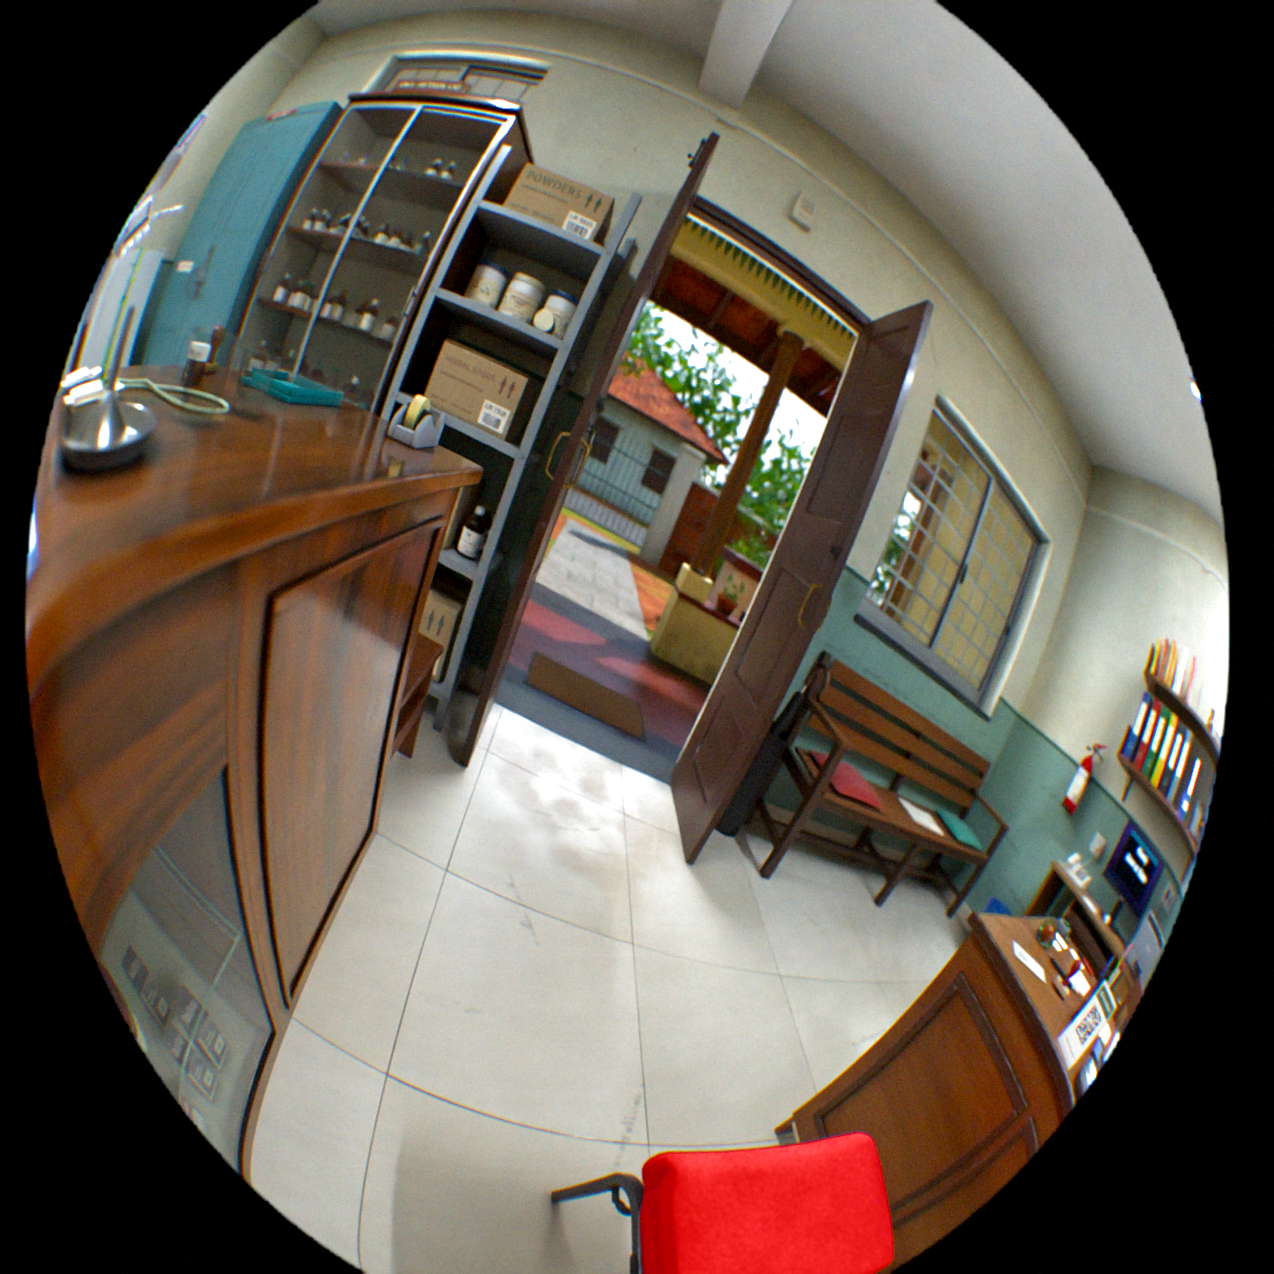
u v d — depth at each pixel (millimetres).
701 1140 733
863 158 1469
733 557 5124
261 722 347
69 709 74
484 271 1417
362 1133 438
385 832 1148
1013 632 2267
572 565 5139
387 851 1098
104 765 113
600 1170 600
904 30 490
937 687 2197
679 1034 1027
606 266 1304
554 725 2167
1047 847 1705
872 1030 1209
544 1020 914
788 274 1730
